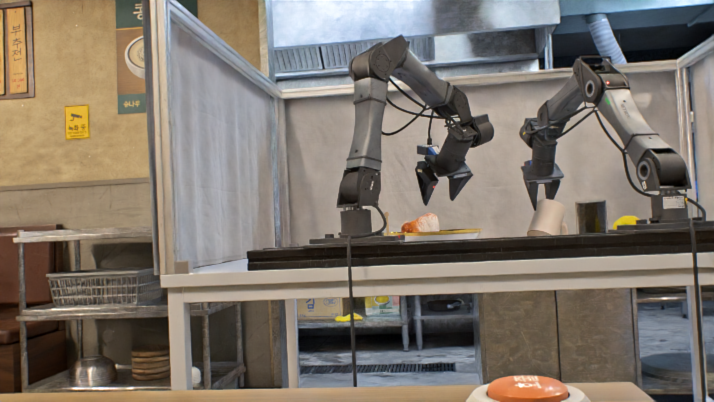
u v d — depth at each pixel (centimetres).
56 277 273.2
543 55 725.4
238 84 195.9
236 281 128.6
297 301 442.8
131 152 317.0
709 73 201.2
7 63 326.4
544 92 225.9
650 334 434.8
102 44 320.7
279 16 413.7
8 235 314.0
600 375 251.3
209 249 163.6
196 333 309.5
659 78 221.0
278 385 303.6
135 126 317.1
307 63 482.6
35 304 315.0
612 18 513.3
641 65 217.2
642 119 137.8
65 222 320.0
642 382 260.1
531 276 122.3
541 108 170.8
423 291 124.8
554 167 180.8
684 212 124.4
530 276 122.4
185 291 131.0
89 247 318.0
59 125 322.4
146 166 315.7
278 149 232.3
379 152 136.1
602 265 119.8
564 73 220.9
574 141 223.7
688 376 256.5
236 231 184.5
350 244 120.7
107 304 271.7
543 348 254.4
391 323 416.6
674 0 490.6
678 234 119.4
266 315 305.3
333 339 474.6
